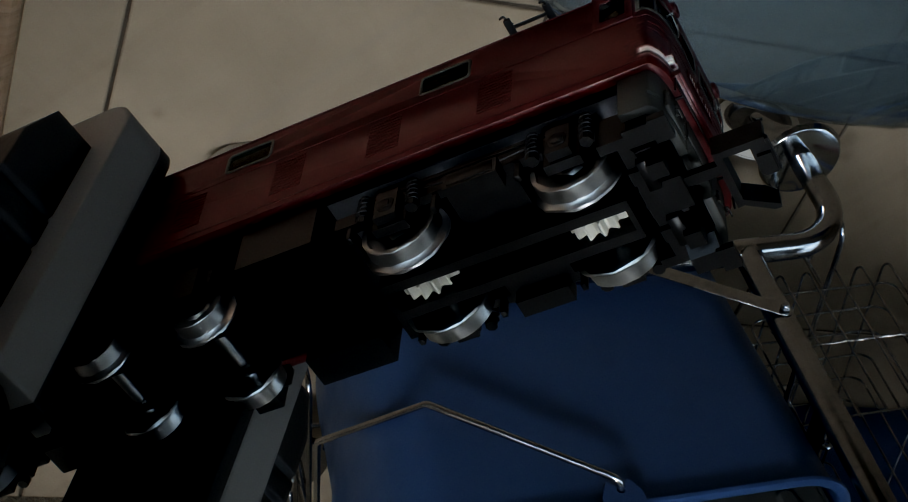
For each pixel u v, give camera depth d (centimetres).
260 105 125.6
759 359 117.6
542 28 14.3
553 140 13.0
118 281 15.1
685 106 13.3
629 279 13.4
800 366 112.9
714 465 107.7
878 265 157.0
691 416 111.1
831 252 154.0
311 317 14.5
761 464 108.0
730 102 135.7
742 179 144.1
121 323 14.7
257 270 14.0
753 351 117.9
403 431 109.6
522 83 13.8
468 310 13.9
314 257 13.9
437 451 107.3
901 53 137.8
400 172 14.1
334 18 121.5
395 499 106.7
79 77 119.7
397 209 13.5
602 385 113.0
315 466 117.9
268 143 15.3
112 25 117.2
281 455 16.5
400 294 14.1
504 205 13.6
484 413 110.2
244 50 121.6
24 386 13.1
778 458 108.5
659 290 121.2
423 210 13.7
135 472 15.7
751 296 117.3
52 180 14.7
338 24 121.9
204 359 15.0
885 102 141.5
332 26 121.9
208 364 15.0
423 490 105.3
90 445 15.7
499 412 110.3
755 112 134.0
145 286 15.0
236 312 14.4
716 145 12.8
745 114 135.5
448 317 14.0
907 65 139.2
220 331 14.2
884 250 155.6
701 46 131.9
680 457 108.1
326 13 121.0
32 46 116.9
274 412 15.9
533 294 14.1
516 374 113.3
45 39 116.7
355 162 14.2
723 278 153.0
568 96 13.3
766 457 108.5
